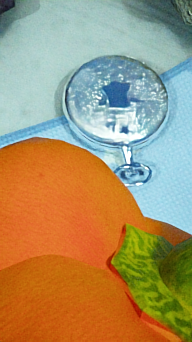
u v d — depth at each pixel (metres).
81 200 0.106
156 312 0.093
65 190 0.105
